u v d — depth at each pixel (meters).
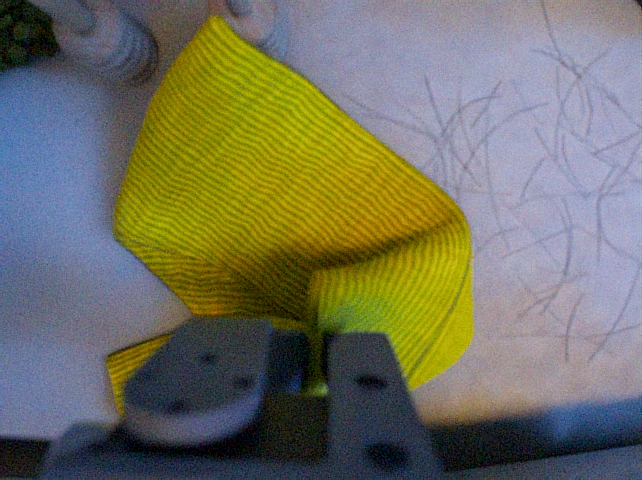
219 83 0.111
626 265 0.149
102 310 0.154
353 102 0.145
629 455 0.149
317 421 0.055
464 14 0.141
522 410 0.156
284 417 0.055
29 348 0.157
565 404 0.155
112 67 0.127
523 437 0.157
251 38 0.118
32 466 0.057
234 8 0.111
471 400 0.156
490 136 0.145
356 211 0.142
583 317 0.151
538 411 0.156
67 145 0.148
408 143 0.146
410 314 0.111
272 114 0.126
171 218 0.137
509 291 0.151
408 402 0.054
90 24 0.116
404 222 0.137
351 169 0.140
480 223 0.148
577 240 0.148
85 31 0.117
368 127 0.145
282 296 0.143
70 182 0.149
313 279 0.105
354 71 0.143
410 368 0.115
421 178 0.135
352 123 0.136
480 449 0.158
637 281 0.150
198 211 0.138
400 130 0.145
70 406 0.159
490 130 0.145
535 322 0.152
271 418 0.055
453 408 0.156
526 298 0.151
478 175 0.146
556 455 0.157
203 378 0.051
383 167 0.138
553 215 0.148
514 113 0.144
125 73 0.136
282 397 0.060
